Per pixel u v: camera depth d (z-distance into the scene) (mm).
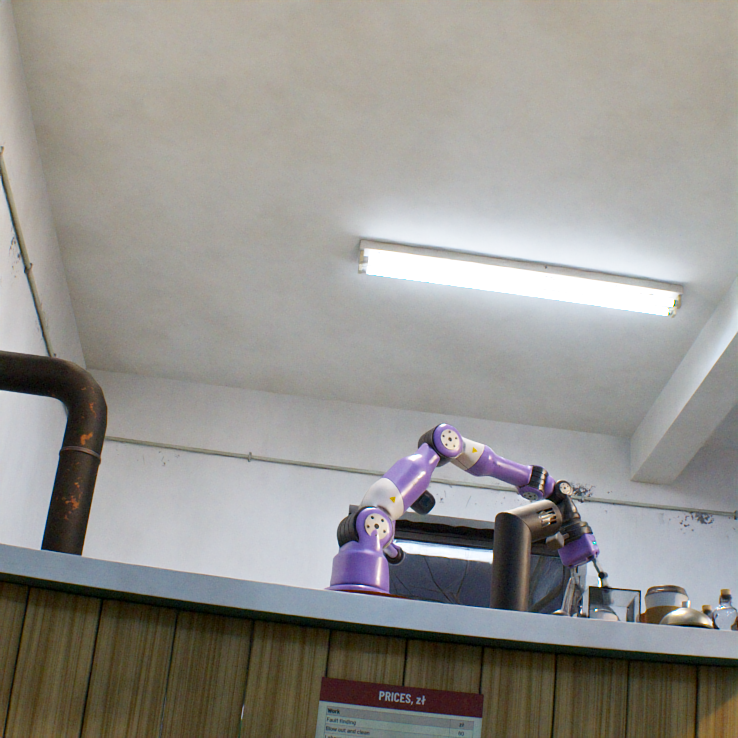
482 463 2127
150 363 5581
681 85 3580
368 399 5680
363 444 5636
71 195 4439
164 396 5659
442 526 5607
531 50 3533
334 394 5670
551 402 5524
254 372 5556
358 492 5527
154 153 4170
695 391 4830
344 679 1537
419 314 4959
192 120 3990
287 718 1509
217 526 5395
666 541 5539
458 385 5469
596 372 5234
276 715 1510
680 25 3351
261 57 3684
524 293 4581
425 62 3634
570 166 4005
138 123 4027
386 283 4777
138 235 4641
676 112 3694
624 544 5516
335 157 4100
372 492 2007
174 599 1531
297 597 1533
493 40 3514
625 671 1572
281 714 1511
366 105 3843
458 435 2116
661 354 5039
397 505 1999
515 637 1532
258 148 4095
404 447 5647
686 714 1551
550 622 1545
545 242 4415
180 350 5439
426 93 3761
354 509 5548
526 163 4019
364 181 4204
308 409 5693
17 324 4261
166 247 4699
